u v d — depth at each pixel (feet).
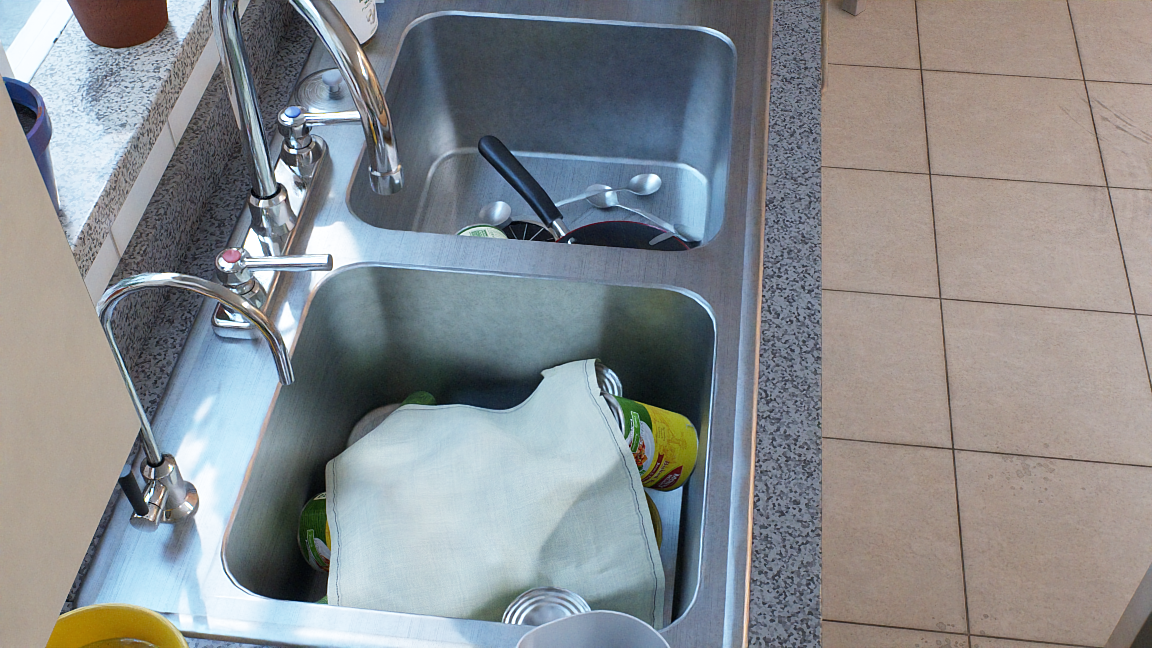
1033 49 9.808
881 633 6.587
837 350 7.843
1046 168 8.914
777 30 4.940
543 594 3.671
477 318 4.237
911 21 10.062
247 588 3.595
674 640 3.238
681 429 4.037
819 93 4.686
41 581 1.248
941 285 8.192
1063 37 9.904
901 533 6.980
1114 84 9.518
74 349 1.276
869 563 6.859
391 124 3.286
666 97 5.176
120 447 1.398
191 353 3.876
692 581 3.549
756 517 3.486
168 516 3.473
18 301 1.164
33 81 3.973
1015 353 7.813
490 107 5.310
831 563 6.861
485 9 5.038
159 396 3.785
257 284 3.909
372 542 3.759
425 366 4.421
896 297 8.128
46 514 1.247
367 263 4.134
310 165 4.341
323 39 3.178
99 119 3.848
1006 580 6.782
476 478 3.920
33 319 1.192
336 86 4.654
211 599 3.329
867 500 7.123
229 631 3.262
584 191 5.282
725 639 3.237
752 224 4.218
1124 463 7.268
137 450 3.656
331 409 4.265
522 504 3.827
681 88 5.139
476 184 5.317
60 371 1.251
